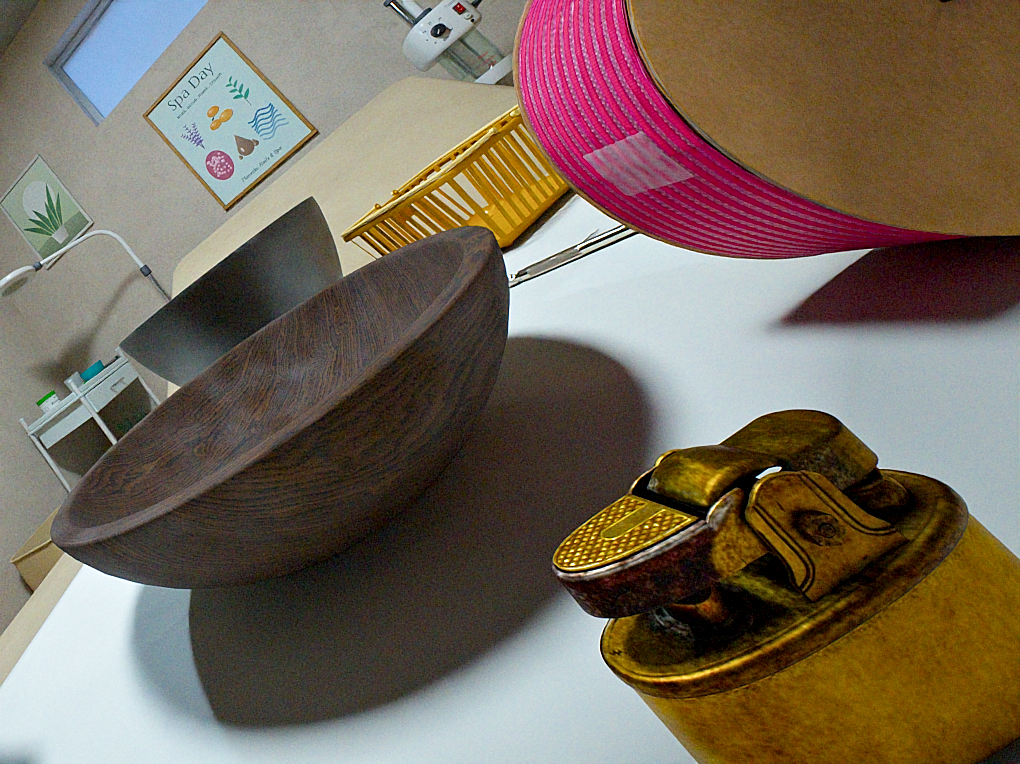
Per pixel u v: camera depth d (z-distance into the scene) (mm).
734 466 73
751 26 119
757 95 117
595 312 212
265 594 194
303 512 134
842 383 115
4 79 2354
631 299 203
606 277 232
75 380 2441
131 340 432
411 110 840
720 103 118
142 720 177
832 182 113
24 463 1901
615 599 74
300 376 318
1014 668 62
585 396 170
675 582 72
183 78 1943
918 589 65
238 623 189
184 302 379
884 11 115
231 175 1915
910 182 110
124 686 202
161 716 172
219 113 1899
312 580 182
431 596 140
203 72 1903
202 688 171
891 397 106
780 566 73
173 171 2029
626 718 89
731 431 124
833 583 67
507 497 153
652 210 144
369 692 127
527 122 162
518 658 110
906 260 133
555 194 370
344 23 1662
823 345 127
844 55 115
